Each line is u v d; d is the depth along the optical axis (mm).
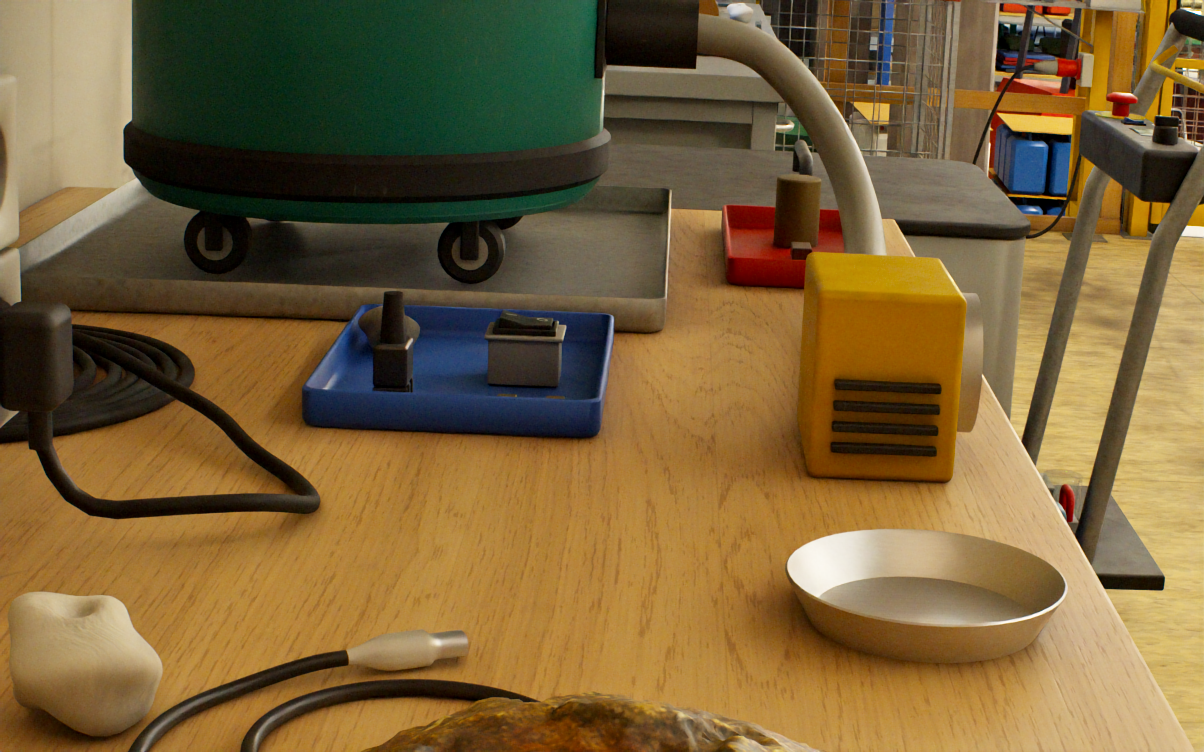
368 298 1217
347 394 992
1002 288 2232
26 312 762
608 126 3348
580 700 469
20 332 759
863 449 954
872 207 1326
